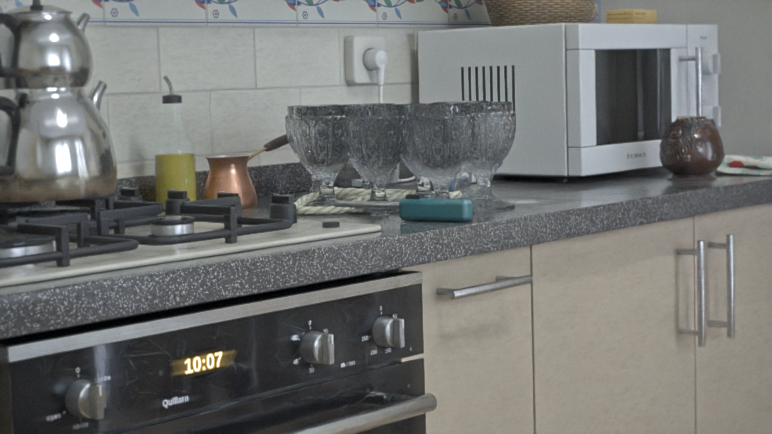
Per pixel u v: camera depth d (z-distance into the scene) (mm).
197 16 2346
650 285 2291
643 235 2270
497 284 1931
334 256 1705
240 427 1604
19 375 1391
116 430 1521
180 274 1534
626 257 2237
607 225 2123
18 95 1862
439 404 1921
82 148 1859
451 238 1862
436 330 1910
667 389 2342
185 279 1540
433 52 2672
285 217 1881
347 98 2611
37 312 1405
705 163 2477
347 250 1721
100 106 2027
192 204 1735
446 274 1920
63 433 1431
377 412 1682
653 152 2645
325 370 1699
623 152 2572
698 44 2745
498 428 2018
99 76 2210
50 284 1444
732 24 2898
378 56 2586
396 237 1784
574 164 2490
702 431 2430
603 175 2677
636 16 2761
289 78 2503
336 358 1712
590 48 2485
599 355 2194
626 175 2660
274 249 1681
